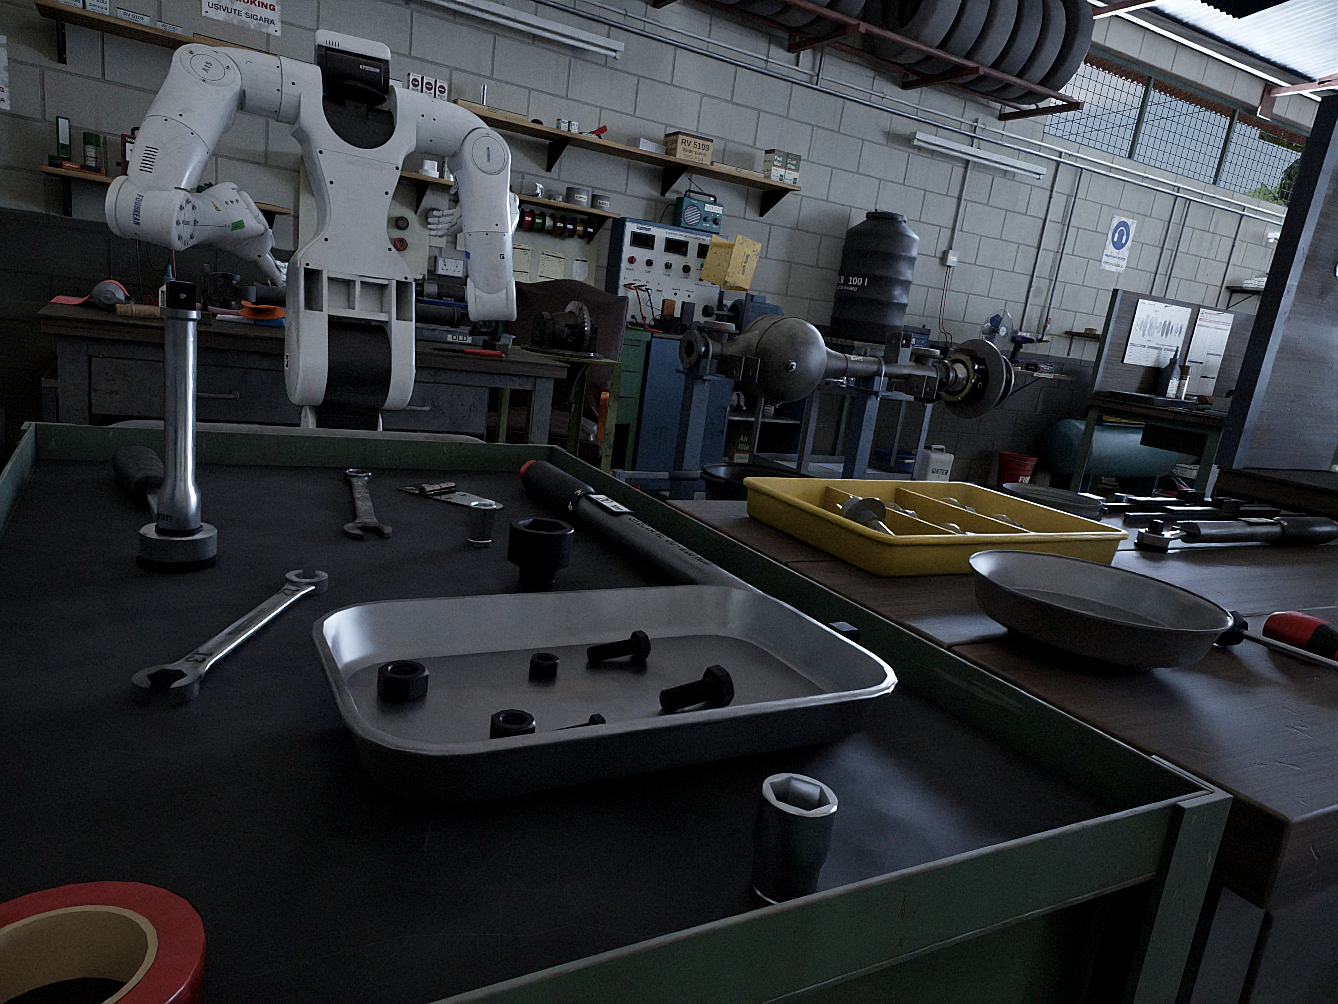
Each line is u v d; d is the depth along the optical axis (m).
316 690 0.395
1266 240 7.930
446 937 0.259
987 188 6.195
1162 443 4.342
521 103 4.517
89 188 3.764
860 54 5.200
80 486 0.655
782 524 0.766
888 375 3.089
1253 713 0.501
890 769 0.394
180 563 0.513
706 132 5.053
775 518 0.774
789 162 5.081
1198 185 7.285
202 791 0.313
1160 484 8.086
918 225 5.981
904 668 0.495
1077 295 6.932
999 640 0.569
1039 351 6.889
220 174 3.971
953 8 4.867
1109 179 6.766
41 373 3.846
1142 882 0.382
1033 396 6.991
